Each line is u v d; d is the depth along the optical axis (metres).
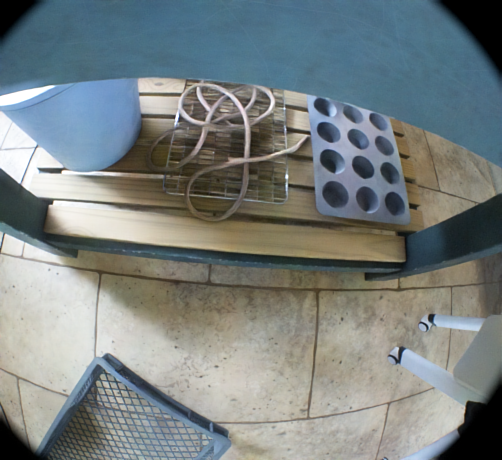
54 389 0.567
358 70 0.089
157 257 0.573
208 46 0.085
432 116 0.103
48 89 0.259
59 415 0.475
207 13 0.070
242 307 0.717
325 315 0.735
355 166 0.631
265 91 0.631
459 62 0.065
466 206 0.939
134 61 0.091
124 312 0.673
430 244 0.499
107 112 0.397
